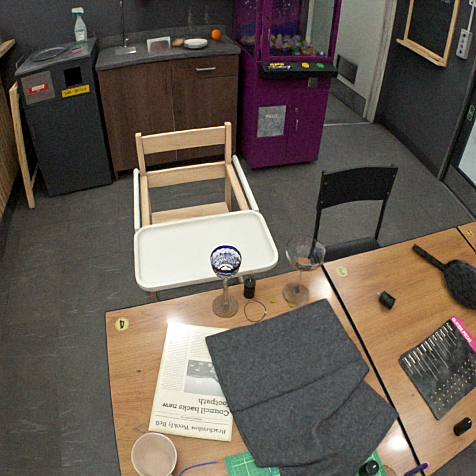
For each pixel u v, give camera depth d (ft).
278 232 7.469
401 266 3.594
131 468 2.137
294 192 8.463
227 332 2.973
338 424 2.407
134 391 2.578
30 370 4.941
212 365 2.764
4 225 7.009
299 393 2.609
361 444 2.278
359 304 3.242
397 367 2.754
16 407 4.437
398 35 9.445
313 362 2.776
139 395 2.558
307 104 8.008
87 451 4.168
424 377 2.649
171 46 7.363
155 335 2.956
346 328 3.054
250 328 3.031
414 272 3.534
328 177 4.341
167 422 2.402
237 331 2.982
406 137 10.418
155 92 7.400
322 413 2.392
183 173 4.793
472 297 3.258
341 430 2.371
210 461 2.226
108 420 4.554
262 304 3.227
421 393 2.542
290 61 7.142
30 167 7.520
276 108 8.774
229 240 3.771
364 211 8.076
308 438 2.293
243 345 2.899
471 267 3.545
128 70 6.862
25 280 6.256
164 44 6.871
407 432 2.327
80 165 7.815
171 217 4.996
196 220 3.906
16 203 7.933
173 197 8.183
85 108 6.961
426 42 8.324
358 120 11.627
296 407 2.526
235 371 2.719
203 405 2.518
